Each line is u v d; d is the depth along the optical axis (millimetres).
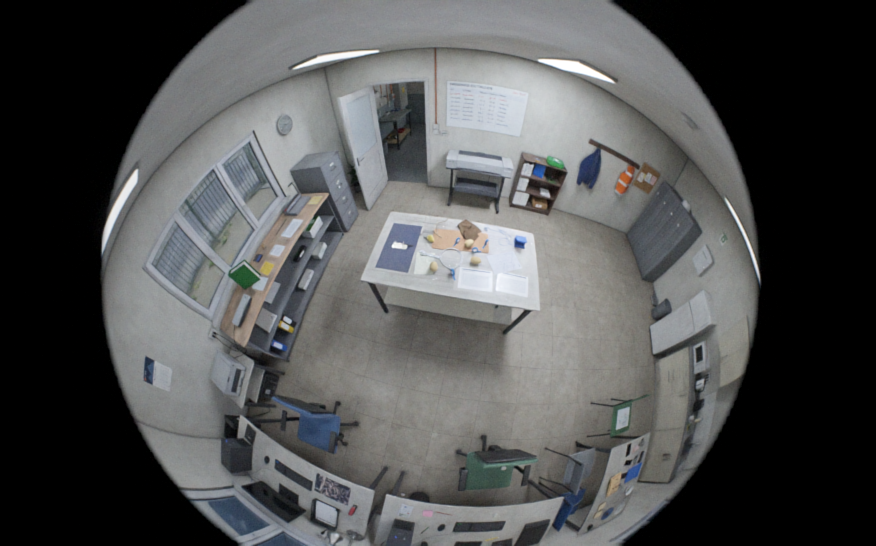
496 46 1021
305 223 2232
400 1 175
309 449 1608
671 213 1757
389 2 174
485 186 3250
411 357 2292
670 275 2095
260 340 1870
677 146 1076
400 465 1609
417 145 5042
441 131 2864
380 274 1823
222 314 1547
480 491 1383
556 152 2624
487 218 3428
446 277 1795
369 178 3291
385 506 886
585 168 2533
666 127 659
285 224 2257
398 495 1377
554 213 3550
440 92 2272
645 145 1612
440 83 2137
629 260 2959
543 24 212
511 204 3532
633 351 2049
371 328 2477
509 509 813
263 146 1647
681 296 1721
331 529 600
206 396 1070
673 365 1339
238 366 1382
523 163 2763
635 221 2980
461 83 2076
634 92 454
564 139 2369
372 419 1901
